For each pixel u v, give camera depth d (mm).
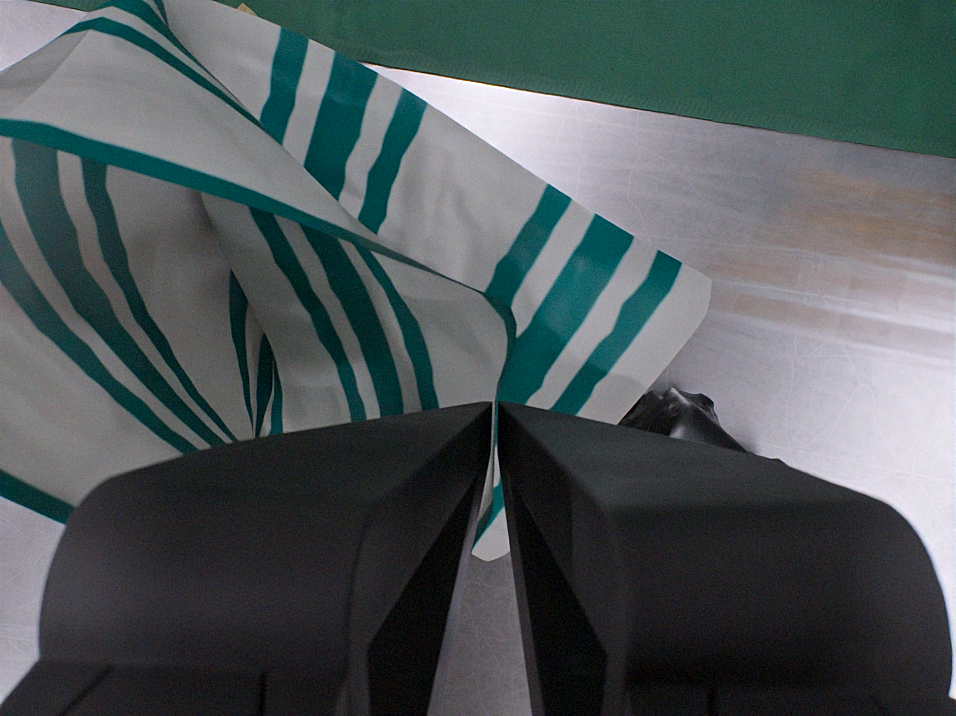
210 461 52
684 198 197
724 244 198
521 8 190
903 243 196
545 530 66
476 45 192
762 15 188
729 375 204
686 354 204
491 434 117
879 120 190
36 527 220
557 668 73
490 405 111
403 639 76
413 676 72
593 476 52
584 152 196
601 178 197
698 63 190
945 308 198
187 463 51
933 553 210
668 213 198
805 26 188
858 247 197
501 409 109
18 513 220
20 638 227
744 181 195
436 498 65
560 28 191
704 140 194
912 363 201
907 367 201
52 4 195
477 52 192
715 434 163
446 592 82
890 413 204
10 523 221
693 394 195
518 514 93
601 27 190
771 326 201
